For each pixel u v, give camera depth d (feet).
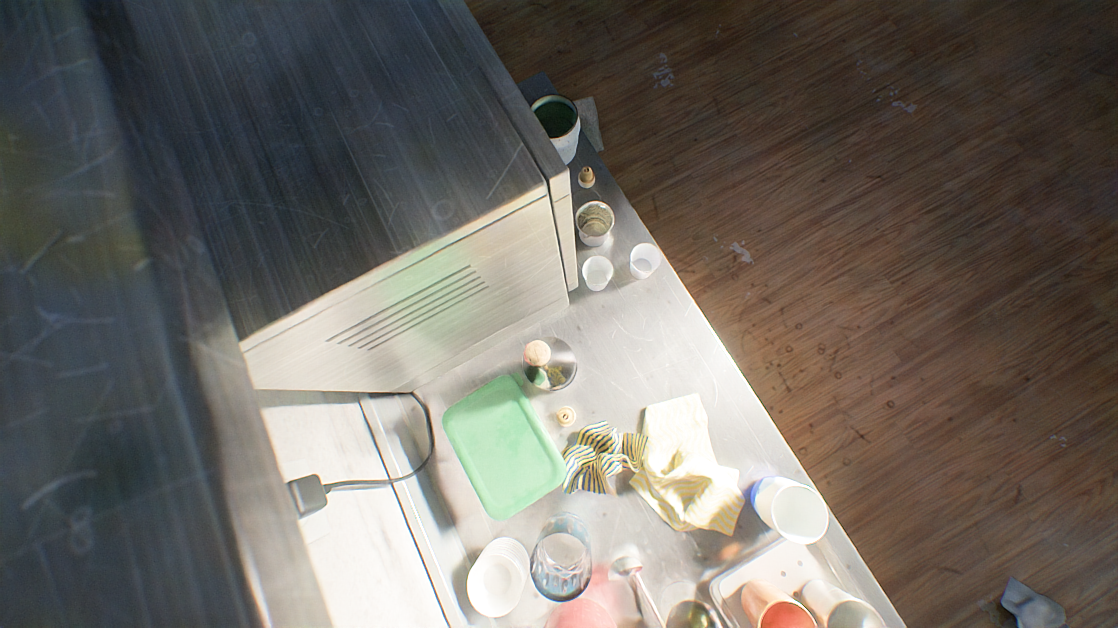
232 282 0.904
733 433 2.009
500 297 1.472
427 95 0.994
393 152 0.961
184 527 0.319
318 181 0.953
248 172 0.968
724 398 2.050
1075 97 5.386
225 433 0.352
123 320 0.363
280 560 0.339
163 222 0.409
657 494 1.957
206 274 0.428
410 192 0.934
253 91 1.023
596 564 1.905
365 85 1.010
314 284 0.892
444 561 1.765
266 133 0.992
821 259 5.049
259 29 1.069
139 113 0.458
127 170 0.404
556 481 1.729
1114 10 5.666
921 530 4.307
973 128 5.357
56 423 0.344
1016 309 4.788
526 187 0.921
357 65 1.026
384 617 1.357
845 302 4.909
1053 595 4.113
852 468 4.480
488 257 1.119
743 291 5.004
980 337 4.735
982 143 5.301
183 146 0.995
